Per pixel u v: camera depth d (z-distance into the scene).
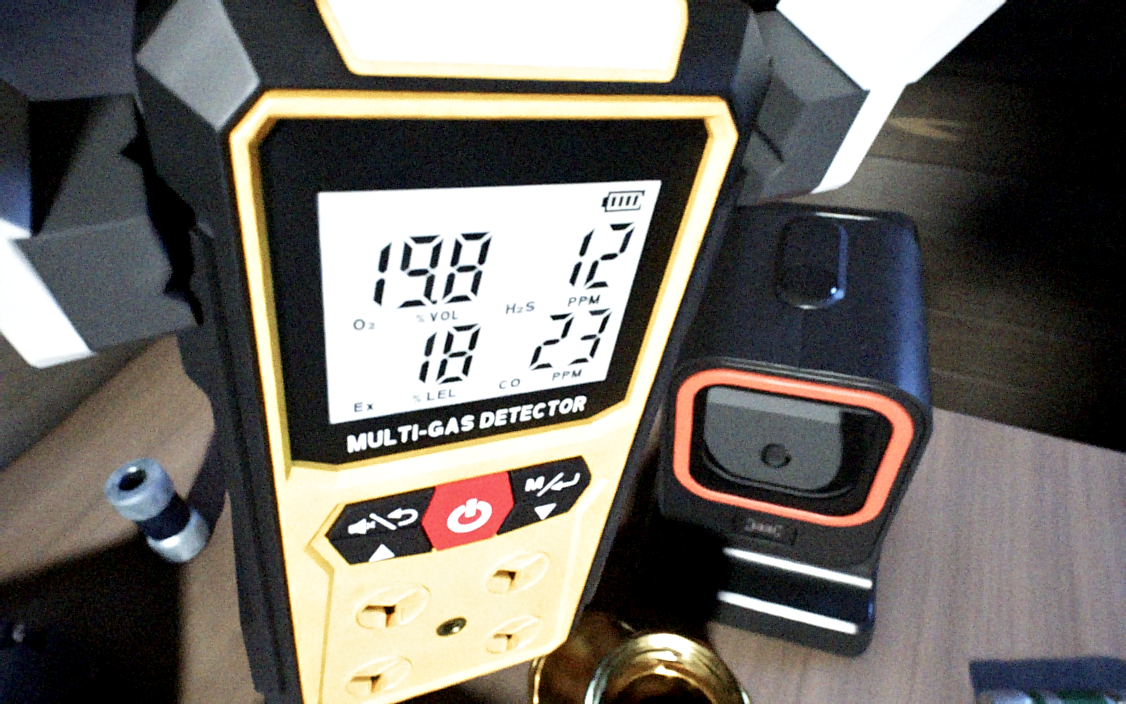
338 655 0.115
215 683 0.305
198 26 0.054
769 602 0.287
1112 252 1.073
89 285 0.059
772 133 0.082
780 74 0.079
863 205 1.193
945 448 0.353
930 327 1.294
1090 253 1.087
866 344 0.208
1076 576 0.302
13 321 0.059
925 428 0.205
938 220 1.155
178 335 0.071
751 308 0.224
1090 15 0.903
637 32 0.068
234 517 0.089
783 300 0.224
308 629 0.106
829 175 0.089
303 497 0.087
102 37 0.403
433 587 0.113
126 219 0.056
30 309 0.059
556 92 0.065
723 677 0.196
